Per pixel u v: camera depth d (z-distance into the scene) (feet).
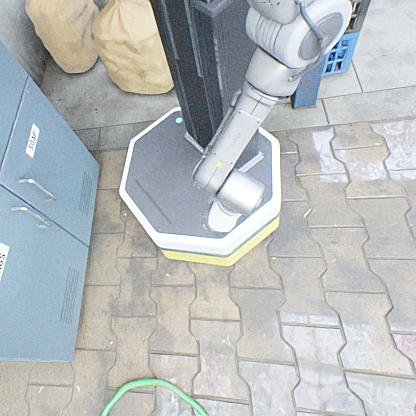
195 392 3.589
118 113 5.803
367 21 5.332
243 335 3.713
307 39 1.534
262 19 1.626
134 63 5.129
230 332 3.756
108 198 5.006
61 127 4.006
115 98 6.003
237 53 2.389
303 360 3.488
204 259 3.917
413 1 5.285
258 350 3.617
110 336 4.063
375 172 4.189
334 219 4.041
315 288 3.752
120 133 5.567
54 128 3.848
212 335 3.786
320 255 3.895
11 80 3.194
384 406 3.204
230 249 3.543
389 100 4.599
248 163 3.696
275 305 3.768
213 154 2.216
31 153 3.366
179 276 4.178
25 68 6.319
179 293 4.082
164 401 3.625
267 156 3.741
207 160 2.265
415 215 3.863
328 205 4.135
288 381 3.441
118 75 5.542
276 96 1.863
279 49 1.592
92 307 4.285
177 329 3.904
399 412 3.166
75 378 3.958
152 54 4.954
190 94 3.156
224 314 3.851
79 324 4.231
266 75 1.773
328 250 3.898
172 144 4.161
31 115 3.439
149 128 4.389
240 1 2.087
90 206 4.555
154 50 4.898
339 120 4.639
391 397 3.220
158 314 4.033
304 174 4.398
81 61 6.223
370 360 3.368
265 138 3.858
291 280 3.845
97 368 3.942
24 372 4.144
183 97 3.382
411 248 3.720
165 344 3.865
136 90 5.680
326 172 4.335
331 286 3.725
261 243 4.114
